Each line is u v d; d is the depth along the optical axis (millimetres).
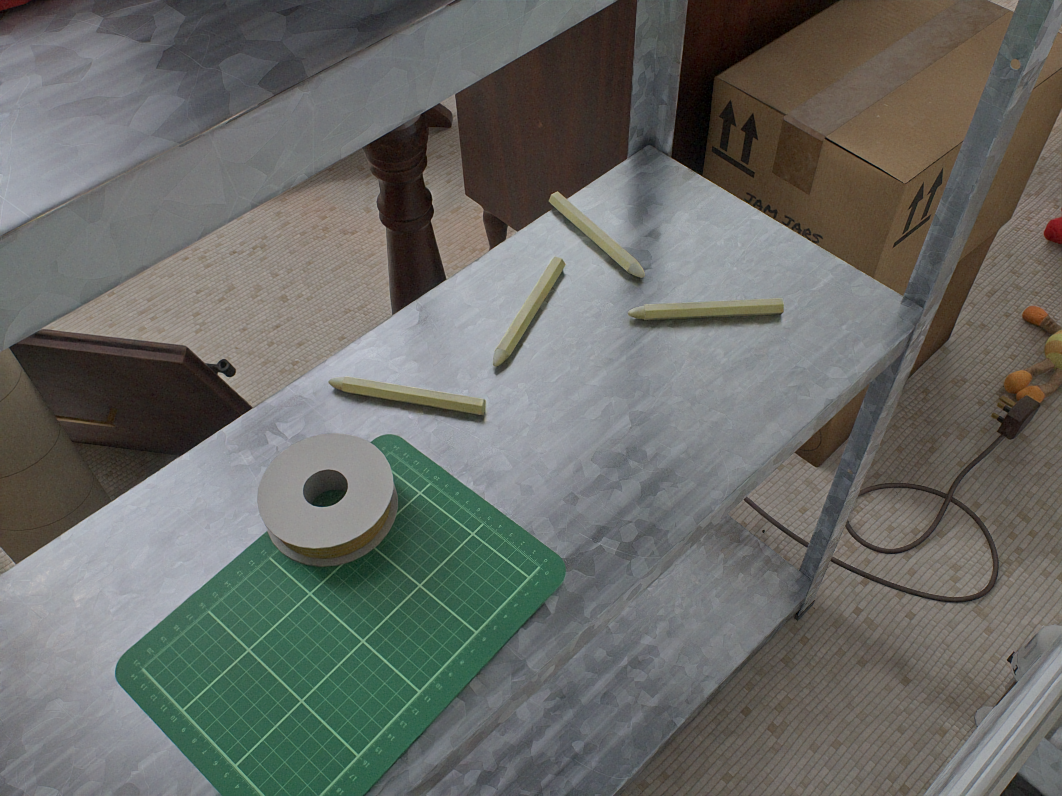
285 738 594
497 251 844
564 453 716
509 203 1367
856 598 1182
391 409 745
